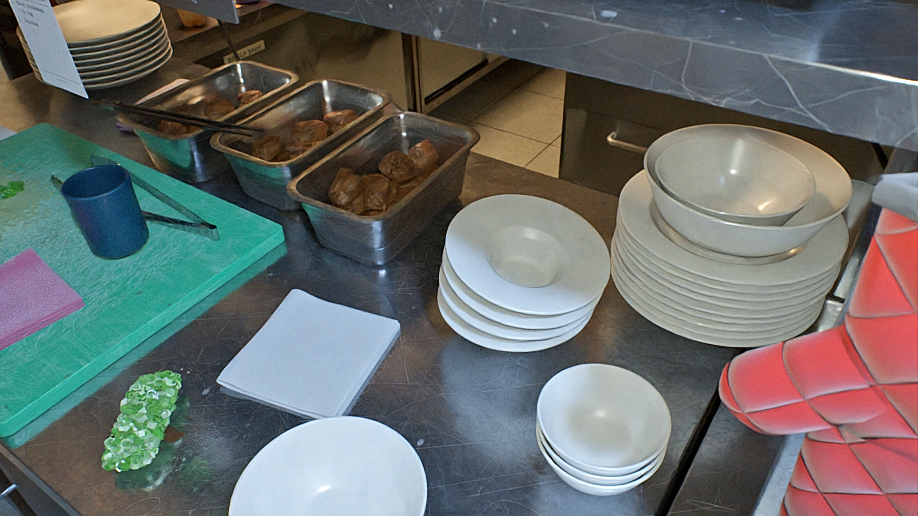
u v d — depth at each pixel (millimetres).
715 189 775
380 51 2415
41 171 1062
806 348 319
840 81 277
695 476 631
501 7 350
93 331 777
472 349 765
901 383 293
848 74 274
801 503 383
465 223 722
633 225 730
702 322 699
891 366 292
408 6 384
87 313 801
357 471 618
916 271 262
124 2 1409
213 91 1154
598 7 339
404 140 1024
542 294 670
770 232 631
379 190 848
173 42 1674
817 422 334
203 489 635
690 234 685
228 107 1097
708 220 645
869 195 1469
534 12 340
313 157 949
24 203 990
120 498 630
